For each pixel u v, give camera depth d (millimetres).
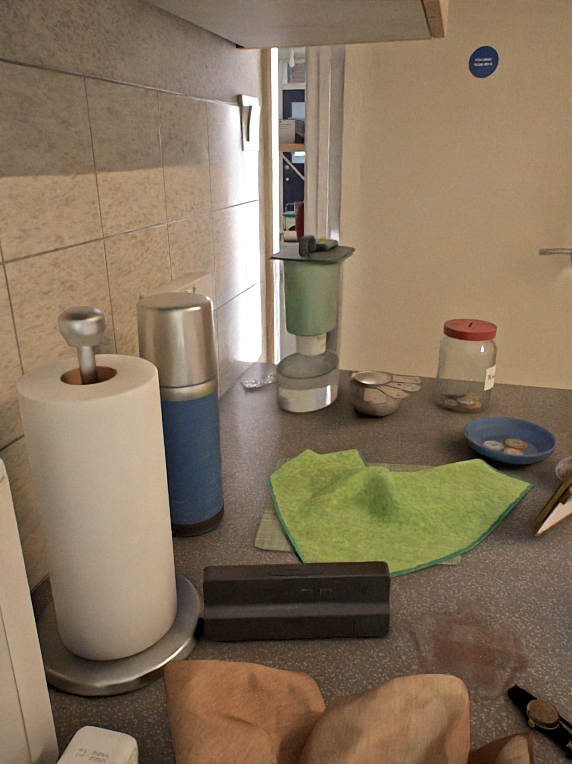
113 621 465
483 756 397
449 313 1932
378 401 859
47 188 538
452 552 615
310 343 960
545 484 746
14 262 506
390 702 378
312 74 1855
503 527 662
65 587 459
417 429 893
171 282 778
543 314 1846
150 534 461
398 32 829
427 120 1760
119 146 644
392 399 912
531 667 485
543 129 1680
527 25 1610
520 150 1714
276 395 1020
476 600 556
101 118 608
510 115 1692
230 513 690
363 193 1886
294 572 500
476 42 1658
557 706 452
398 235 1897
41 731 387
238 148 988
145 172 702
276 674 423
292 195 7984
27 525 554
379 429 894
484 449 782
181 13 705
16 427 527
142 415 428
